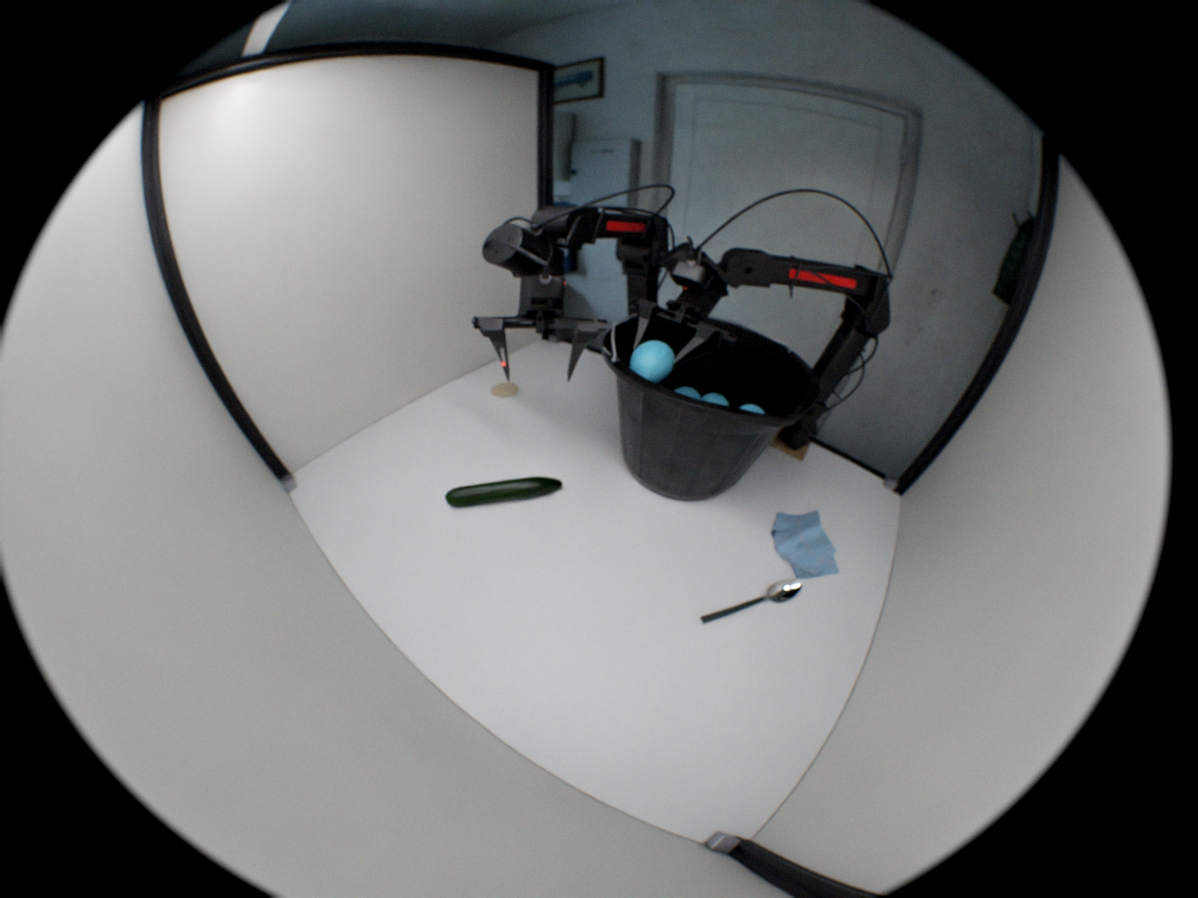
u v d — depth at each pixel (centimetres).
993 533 23.7
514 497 59.9
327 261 47.8
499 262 36.5
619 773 28.4
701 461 50.3
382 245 54.3
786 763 26.2
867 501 60.7
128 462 8.6
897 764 13.0
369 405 74.1
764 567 51.3
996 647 13.2
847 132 58.1
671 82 77.8
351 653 23.6
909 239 72.0
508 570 51.5
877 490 62.9
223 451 29.8
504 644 42.6
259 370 48.5
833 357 53.2
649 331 51.7
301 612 21.5
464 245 68.6
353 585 47.1
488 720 33.8
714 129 89.8
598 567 52.3
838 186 79.5
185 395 23.4
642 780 27.4
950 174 40.2
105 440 6.7
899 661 28.1
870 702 26.8
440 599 47.1
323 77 17.7
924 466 53.6
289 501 55.3
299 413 60.2
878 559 50.1
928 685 19.3
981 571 22.8
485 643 42.5
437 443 72.2
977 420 37.5
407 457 69.0
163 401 16.5
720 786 25.3
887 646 33.4
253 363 46.7
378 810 6.2
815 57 32.9
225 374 42.7
